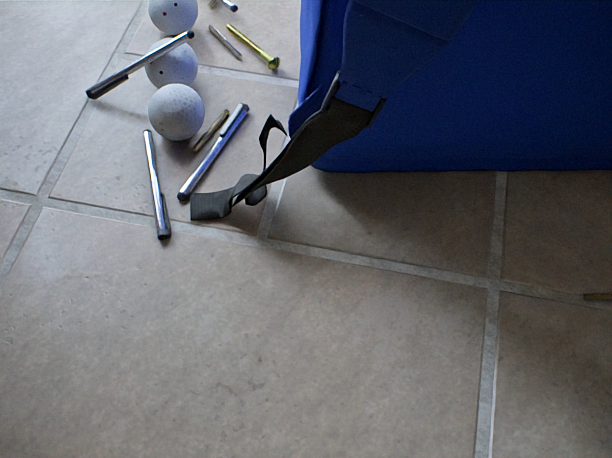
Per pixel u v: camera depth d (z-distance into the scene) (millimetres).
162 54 588
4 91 619
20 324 491
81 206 552
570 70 497
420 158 564
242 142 593
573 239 549
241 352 486
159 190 555
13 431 449
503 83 504
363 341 494
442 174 581
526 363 488
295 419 460
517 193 573
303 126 489
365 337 495
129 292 509
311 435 455
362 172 576
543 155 567
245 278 519
